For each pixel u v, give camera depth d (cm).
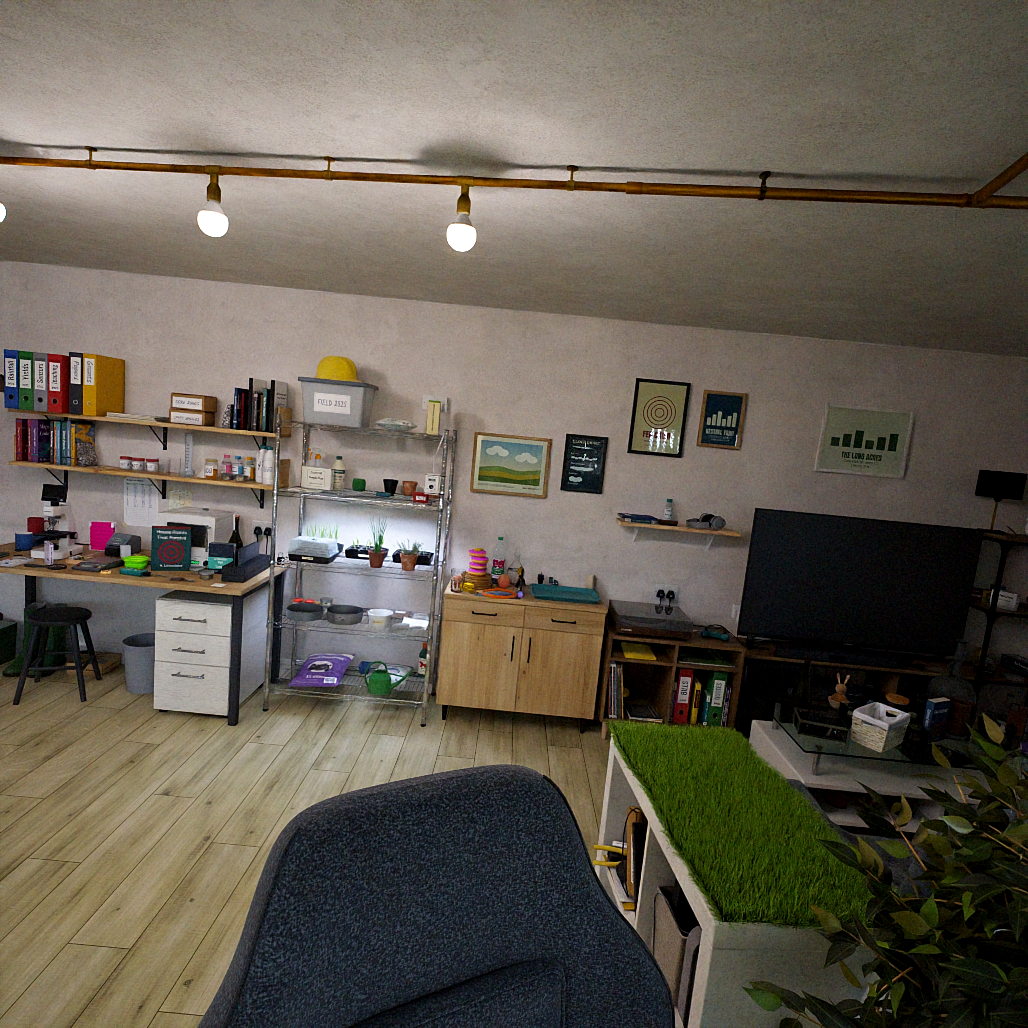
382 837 62.8
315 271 323.3
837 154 150.7
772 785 172.5
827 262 231.3
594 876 73.3
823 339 371.4
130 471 370.6
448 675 359.3
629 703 382.5
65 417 385.1
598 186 170.2
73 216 266.5
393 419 347.0
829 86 124.1
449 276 306.4
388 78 136.2
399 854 63.3
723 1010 122.9
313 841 59.5
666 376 376.3
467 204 175.5
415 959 64.5
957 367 372.8
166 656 337.6
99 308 376.6
